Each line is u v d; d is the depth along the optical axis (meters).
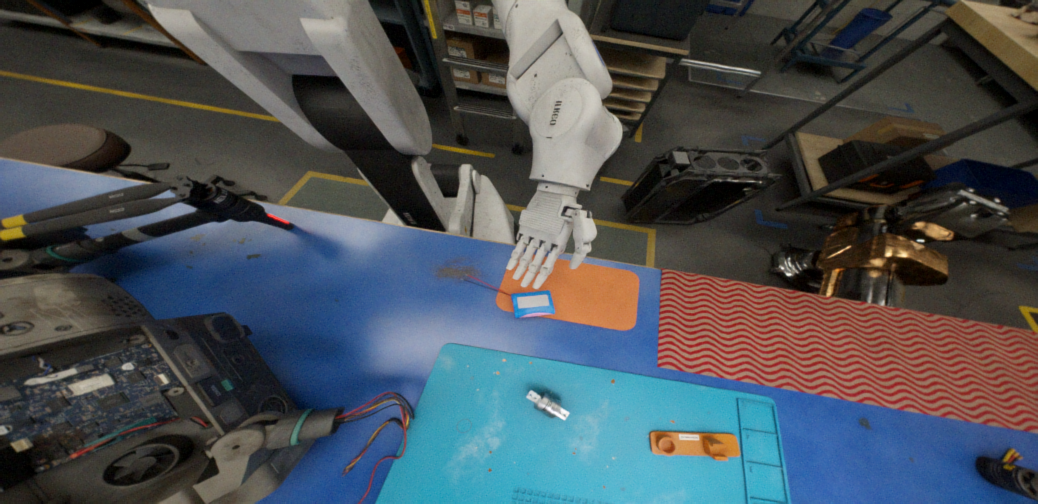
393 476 0.282
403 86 0.372
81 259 0.297
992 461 0.326
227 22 0.242
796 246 1.392
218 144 1.410
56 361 0.187
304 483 0.276
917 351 0.398
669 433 0.317
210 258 0.381
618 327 0.377
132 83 1.581
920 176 1.204
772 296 0.421
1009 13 0.925
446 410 0.314
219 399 0.209
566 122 0.205
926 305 1.283
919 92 2.312
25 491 0.171
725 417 0.334
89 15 1.682
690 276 0.425
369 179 0.495
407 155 0.470
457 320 0.367
